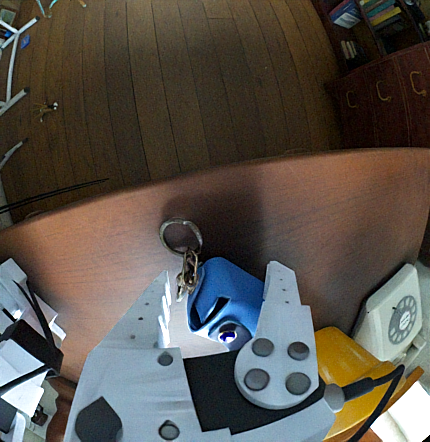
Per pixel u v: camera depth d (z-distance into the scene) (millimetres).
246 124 798
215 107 758
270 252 122
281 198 111
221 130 794
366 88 495
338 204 119
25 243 96
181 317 131
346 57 622
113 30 537
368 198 122
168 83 695
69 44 504
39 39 411
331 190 115
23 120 588
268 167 105
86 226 101
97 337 132
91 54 567
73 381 175
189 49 648
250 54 684
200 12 568
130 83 667
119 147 755
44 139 662
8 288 84
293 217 116
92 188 790
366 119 577
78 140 707
